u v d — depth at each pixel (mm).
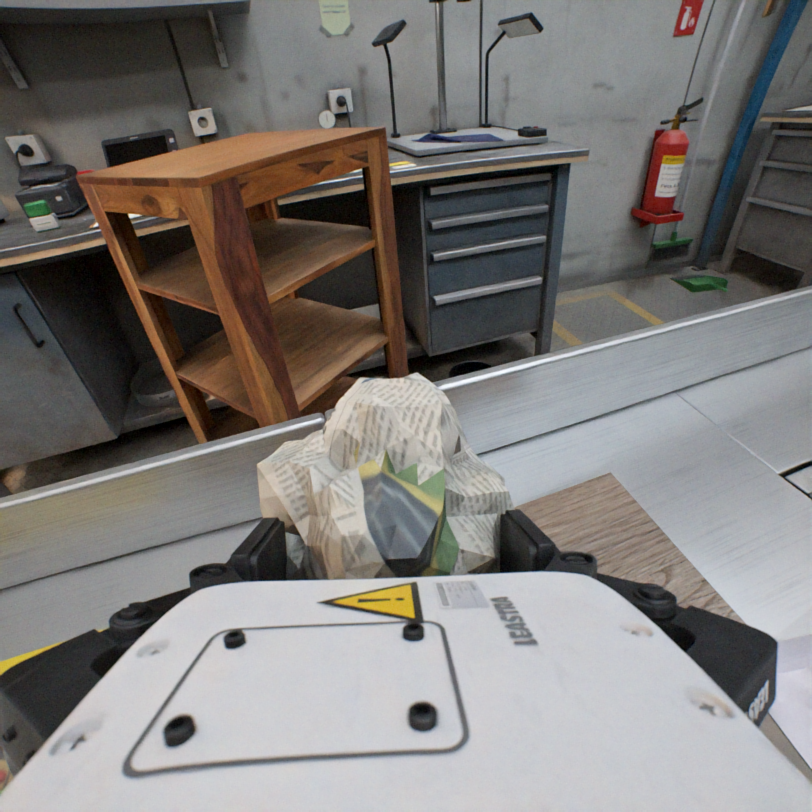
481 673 58
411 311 1860
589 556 123
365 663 61
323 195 1228
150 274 922
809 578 260
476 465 175
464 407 335
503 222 1534
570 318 2280
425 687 55
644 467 346
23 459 1463
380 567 135
